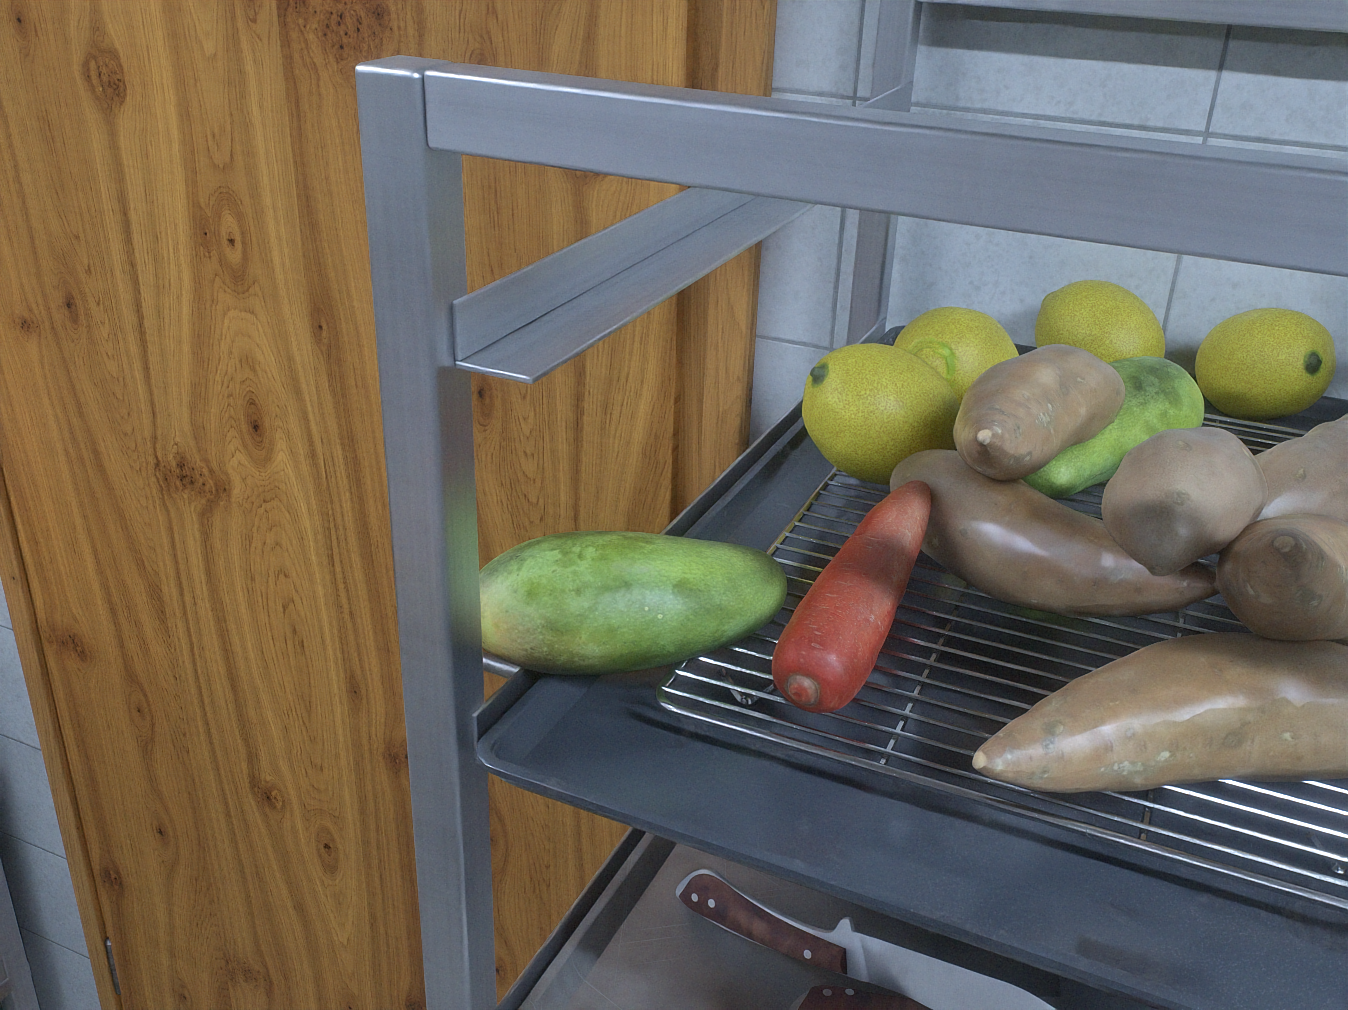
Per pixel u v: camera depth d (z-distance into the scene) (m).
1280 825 0.510
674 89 0.385
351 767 1.502
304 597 1.418
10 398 1.494
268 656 1.485
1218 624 0.643
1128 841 0.468
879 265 0.971
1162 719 0.470
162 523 1.470
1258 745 0.476
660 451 1.141
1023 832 0.501
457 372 0.461
